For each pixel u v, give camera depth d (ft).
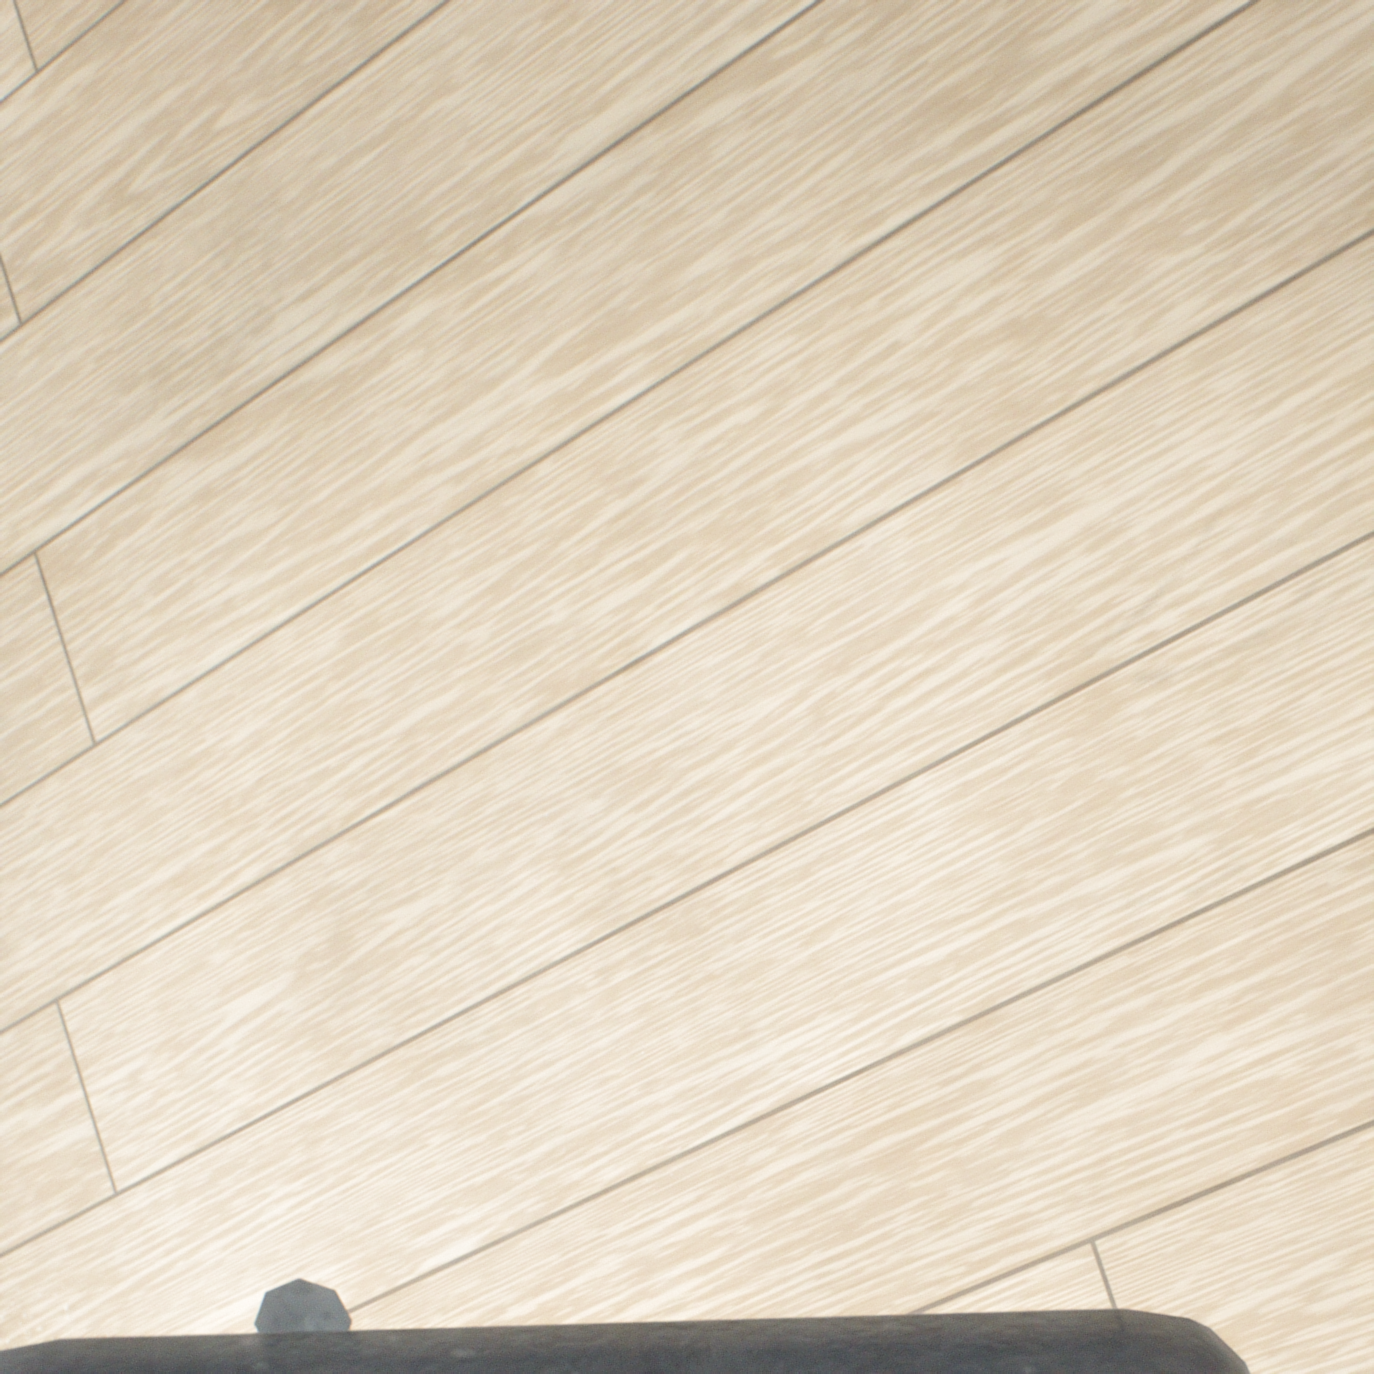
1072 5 4.496
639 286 4.926
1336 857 4.390
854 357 4.732
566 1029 5.119
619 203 4.933
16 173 5.607
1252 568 4.421
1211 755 4.477
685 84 4.851
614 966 5.058
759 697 4.871
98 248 5.519
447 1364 0.262
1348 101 4.291
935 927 4.739
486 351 5.093
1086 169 4.506
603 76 4.930
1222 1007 4.500
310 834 5.372
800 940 4.867
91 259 5.529
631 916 5.032
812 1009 4.866
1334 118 4.304
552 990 5.127
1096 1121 4.622
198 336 5.413
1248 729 4.444
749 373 4.832
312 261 5.268
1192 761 4.494
